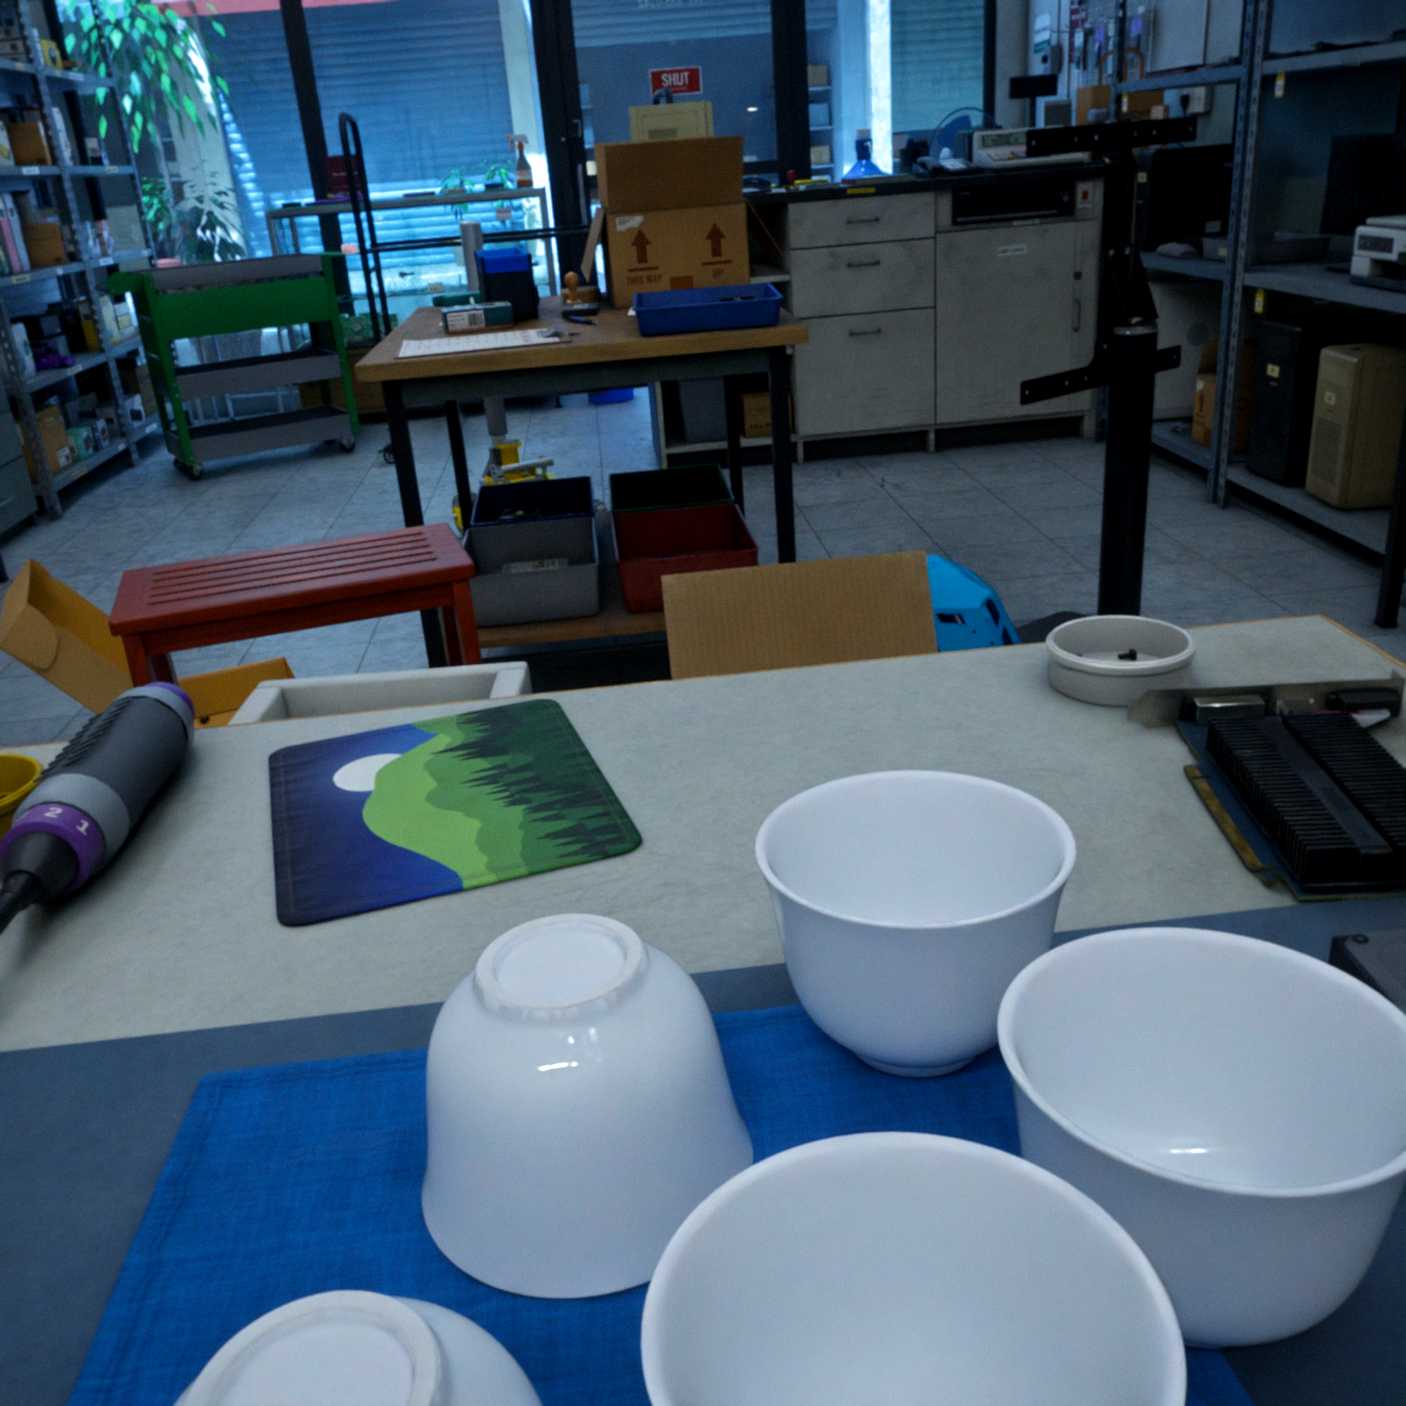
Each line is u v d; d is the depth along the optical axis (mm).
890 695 647
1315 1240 249
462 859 521
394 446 2356
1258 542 3376
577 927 343
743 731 620
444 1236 328
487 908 489
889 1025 351
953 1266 261
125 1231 347
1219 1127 323
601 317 2668
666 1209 316
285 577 1574
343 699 1262
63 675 2318
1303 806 473
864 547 3597
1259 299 3316
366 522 4279
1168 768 553
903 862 414
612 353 2292
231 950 475
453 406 3213
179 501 4781
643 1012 316
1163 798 529
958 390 4516
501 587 2546
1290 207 4009
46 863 492
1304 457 3370
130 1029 434
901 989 343
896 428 4567
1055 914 356
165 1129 384
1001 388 4526
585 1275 312
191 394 4968
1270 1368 284
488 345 2348
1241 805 511
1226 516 3614
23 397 4485
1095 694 616
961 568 2022
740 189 2723
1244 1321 261
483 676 1255
